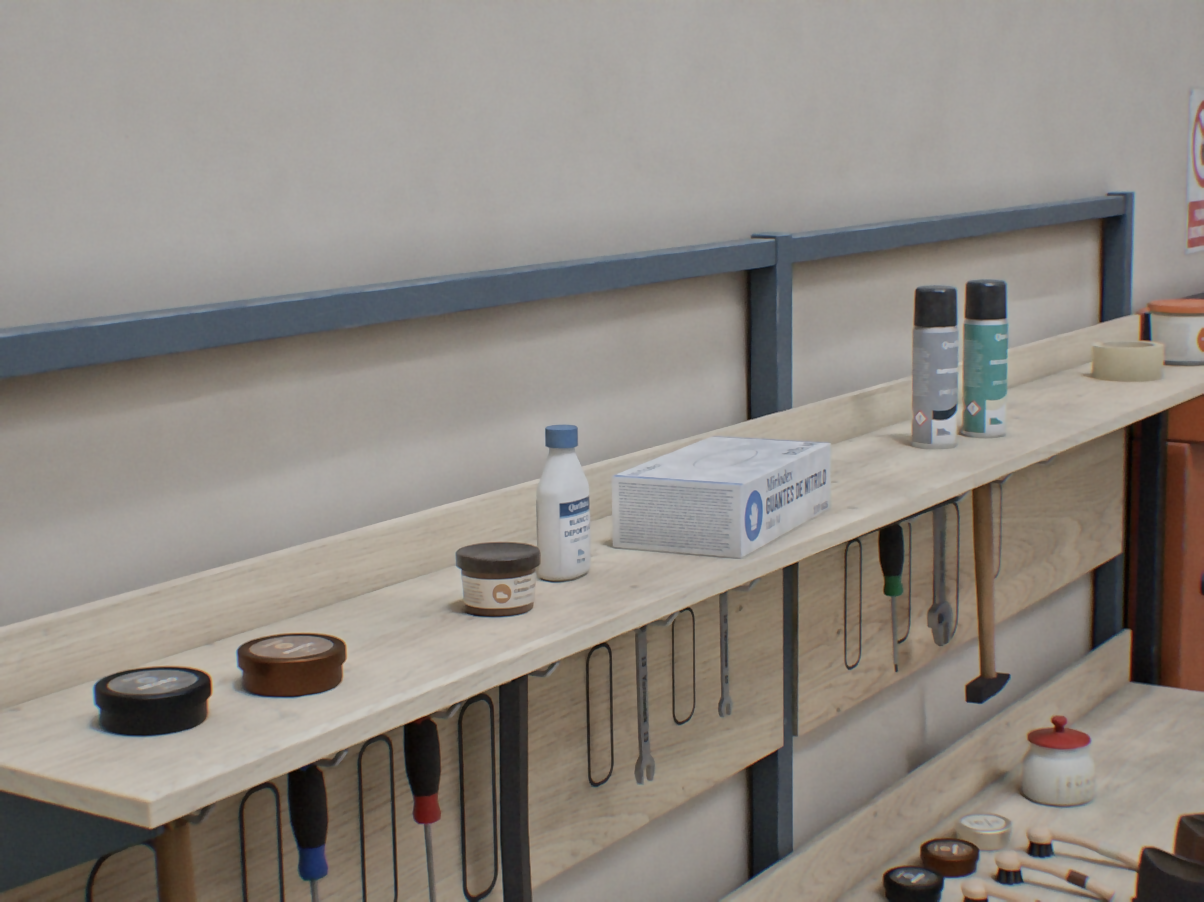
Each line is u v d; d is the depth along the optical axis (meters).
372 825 1.656
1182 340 2.955
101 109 1.414
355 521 1.685
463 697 1.373
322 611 1.558
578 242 1.936
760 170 2.232
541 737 1.858
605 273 1.906
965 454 2.228
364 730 1.285
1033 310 2.969
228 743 1.229
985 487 2.578
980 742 2.772
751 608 2.188
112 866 1.411
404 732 1.619
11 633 1.311
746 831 2.324
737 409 2.229
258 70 1.545
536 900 1.962
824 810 2.496
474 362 1.809
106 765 1.191
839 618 2.376
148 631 1.415
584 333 1.957
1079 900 2.398
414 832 1.705
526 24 1.837
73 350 1.357
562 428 1.636
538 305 1.887
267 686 1.325
